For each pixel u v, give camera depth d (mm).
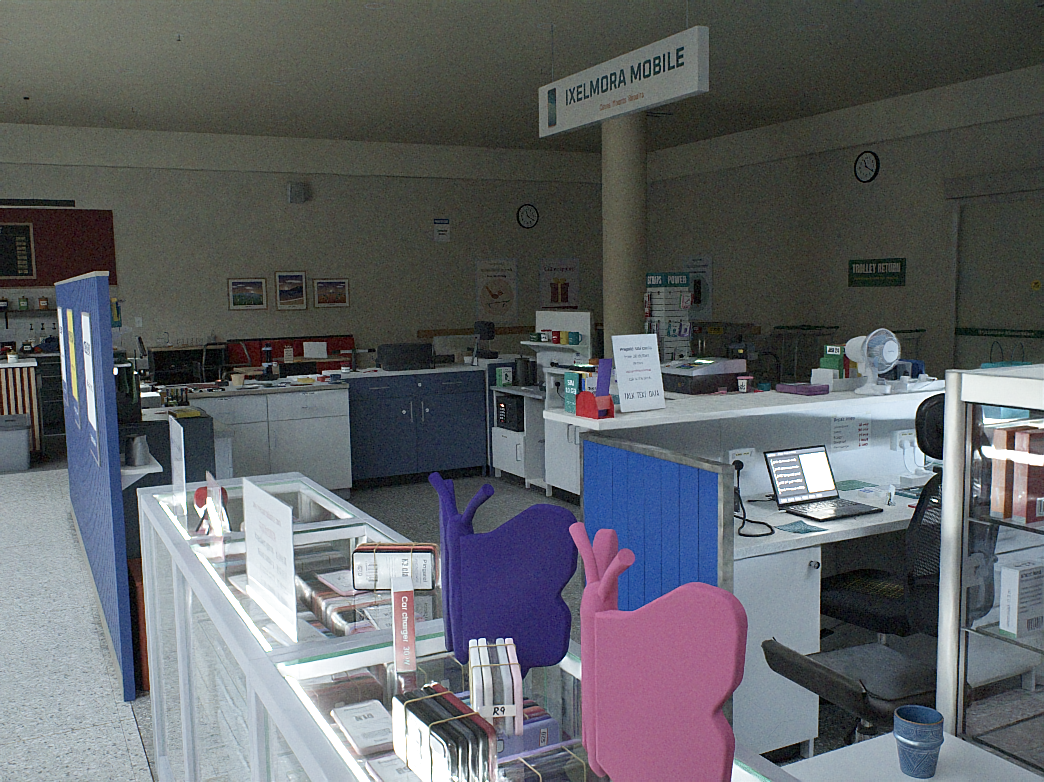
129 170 11423
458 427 7860
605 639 1037
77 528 6234
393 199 12907
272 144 11999
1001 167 9314
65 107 9870
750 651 2985
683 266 13776
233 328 12121
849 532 3119
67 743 3391
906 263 10376
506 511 6751
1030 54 8354
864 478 3902
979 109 9323
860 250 10923
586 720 1072
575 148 13569
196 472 4248
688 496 2809
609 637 1033
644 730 1017
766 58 8309
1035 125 8980
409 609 1403
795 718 3095
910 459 4017
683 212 13725
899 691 2323
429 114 10678
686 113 10935
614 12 6809
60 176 11102
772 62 8465
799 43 7805
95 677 3970
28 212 10974
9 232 10885
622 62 6257
